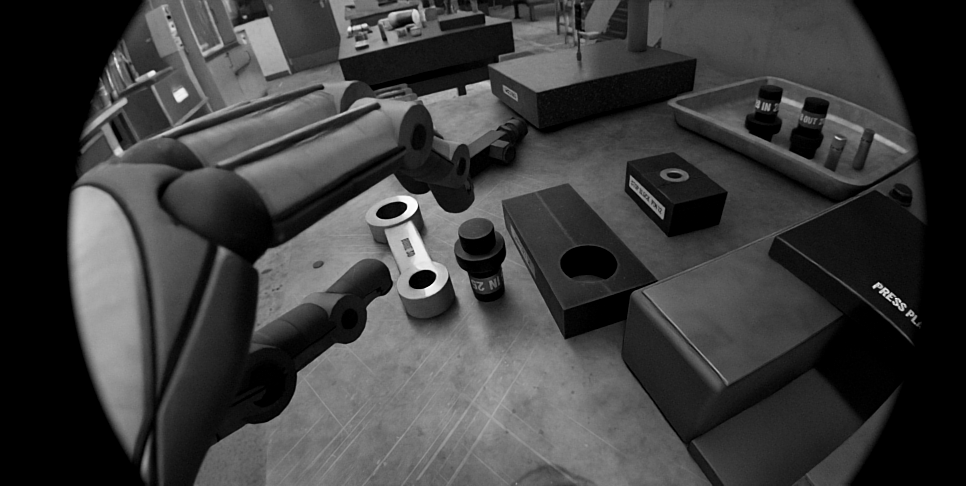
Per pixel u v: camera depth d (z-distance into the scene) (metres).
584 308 0.228
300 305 0.125
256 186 0.057
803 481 0.109
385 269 0.152
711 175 0.370
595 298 0.227
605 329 0.244
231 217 0.051
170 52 2.825
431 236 0.352
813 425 0.163
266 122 0.080
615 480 0.172
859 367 0.179
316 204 0.066
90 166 1.638
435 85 1.489
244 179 0.056
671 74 0.514
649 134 0.461
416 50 1.345
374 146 0.081
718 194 0.288
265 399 0.097
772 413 0.172
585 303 0.225
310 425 0.215
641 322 0.186
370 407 0.221
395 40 1.413
